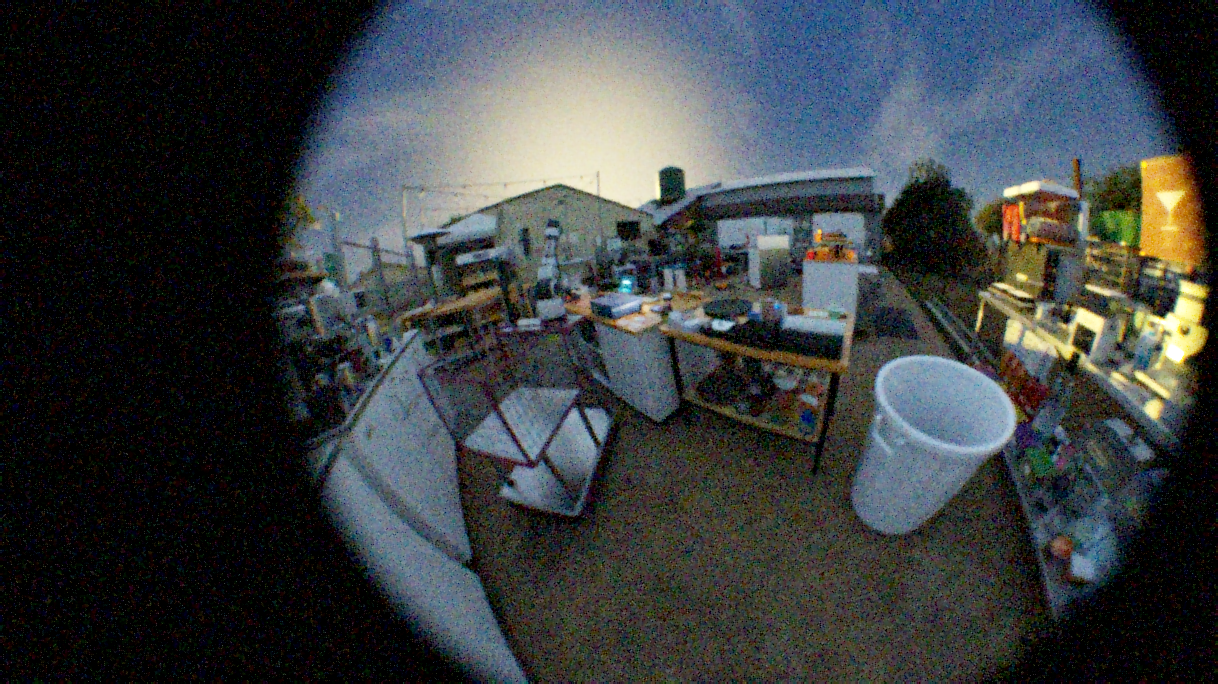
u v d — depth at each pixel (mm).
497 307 1497
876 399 670
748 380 1445
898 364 824
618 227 8065
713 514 796
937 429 764
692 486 951
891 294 4207
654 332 1288
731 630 286
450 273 3087
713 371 1566
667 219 10231
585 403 1541
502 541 365
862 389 1630
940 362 771
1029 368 514
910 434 477
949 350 1915
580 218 6531
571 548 494
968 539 369
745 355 983
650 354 1266
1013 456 504
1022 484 357
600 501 781
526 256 5065
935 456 423
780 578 484
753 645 228
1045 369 427
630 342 1221
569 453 908
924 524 540
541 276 943
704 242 12301
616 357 1375
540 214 5267
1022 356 589
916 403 849
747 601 399
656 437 1285
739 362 1673
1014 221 789
